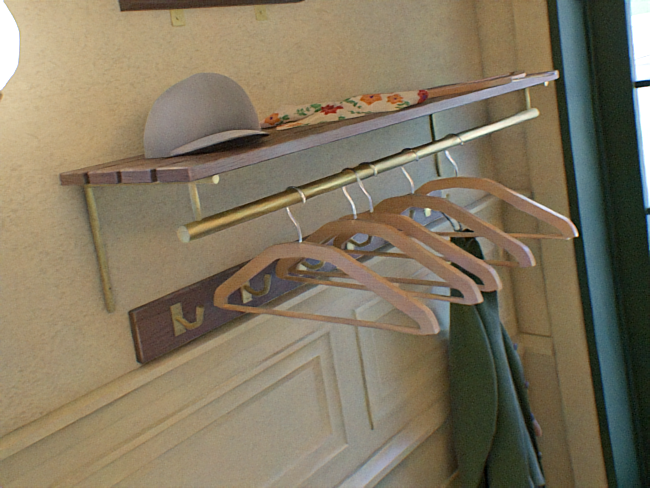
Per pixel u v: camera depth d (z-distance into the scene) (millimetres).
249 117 1108
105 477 1162
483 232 1282
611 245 2178
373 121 1188
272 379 1443
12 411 1063
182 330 1261
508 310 2182
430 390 1865
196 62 1335
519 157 2123
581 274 2074
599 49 2120
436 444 1875
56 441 1099
